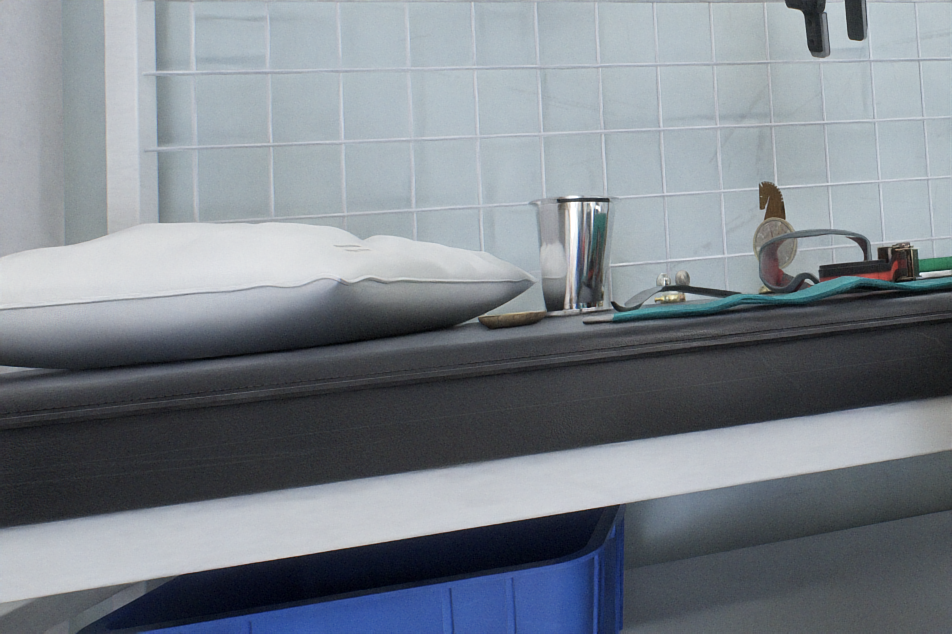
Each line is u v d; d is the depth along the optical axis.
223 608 0.667
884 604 0.859
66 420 0.396
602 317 0.521
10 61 0.984
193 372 0.422
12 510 0.389
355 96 1.156
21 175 0.990
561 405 0.458
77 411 0.397
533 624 0.589
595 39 1.250
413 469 0.437
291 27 1.141
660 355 0.475
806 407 0.495
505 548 0.828
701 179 1.277
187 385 0.414
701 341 0.481
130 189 1.008
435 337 0.536
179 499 0.408
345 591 0.792
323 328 0.553
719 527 1.242
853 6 0.699
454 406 0.443
